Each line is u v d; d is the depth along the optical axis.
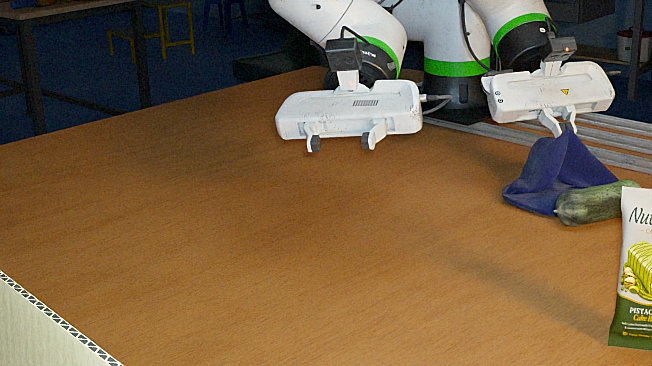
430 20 1.810
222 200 1.473
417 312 1.100
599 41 5.859
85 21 8.373
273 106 1.999
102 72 6.396
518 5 1.483
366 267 1.222
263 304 1.132
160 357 1.021
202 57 6.755
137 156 1.700
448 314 1.093
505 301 1.120
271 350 1.028
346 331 1.063
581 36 5.935
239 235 1.337
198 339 1.056
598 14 5.517
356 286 1.170
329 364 0.996
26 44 4.033
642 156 1.610
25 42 4.032
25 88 5.350
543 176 1.404
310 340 1.046
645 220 0.946
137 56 4.515
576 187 1.427
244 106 2.007
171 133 1.832
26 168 1.655
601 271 1.189
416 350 1.018
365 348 1.026
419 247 1.277
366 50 1.293
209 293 1.165
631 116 4.984
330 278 1.195
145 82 4.558
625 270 0.971
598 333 1.040
